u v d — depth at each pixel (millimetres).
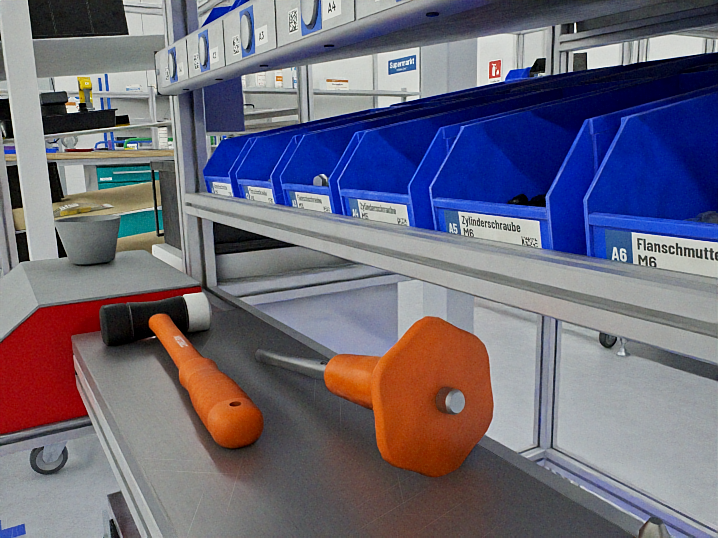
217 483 354
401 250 444
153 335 621
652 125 353
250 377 516
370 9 392
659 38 5607
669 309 272
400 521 314
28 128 1494
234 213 758
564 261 331
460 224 436
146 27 9871
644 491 1235
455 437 360
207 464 376
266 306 1043
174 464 377
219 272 992
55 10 1641
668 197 371
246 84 5194
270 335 629
